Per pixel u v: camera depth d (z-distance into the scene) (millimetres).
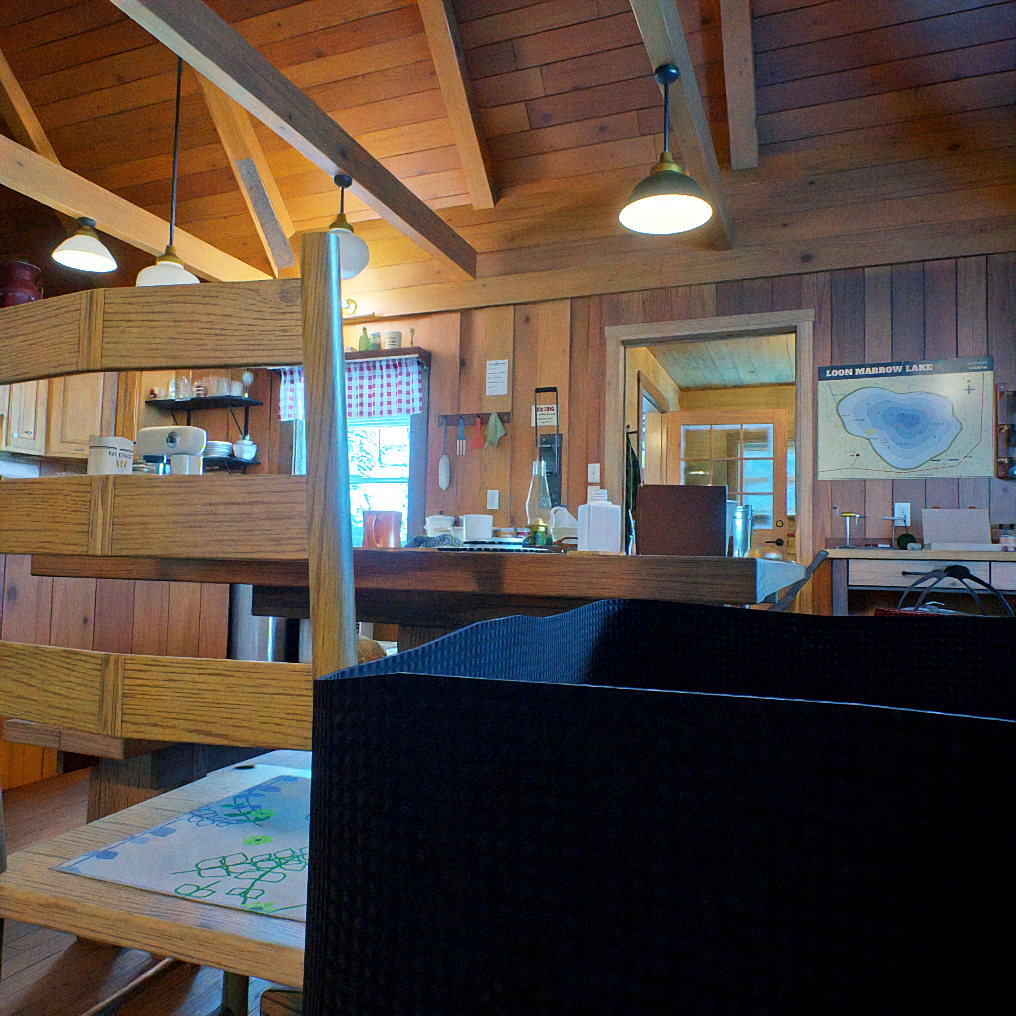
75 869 746
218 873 745
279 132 3304
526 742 92
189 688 623
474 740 94
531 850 91
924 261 4083
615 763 89
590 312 4735
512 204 4969
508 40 4395
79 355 621
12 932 1578
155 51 4869
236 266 5234
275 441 5545
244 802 960
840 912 80
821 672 263
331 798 104
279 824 884
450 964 94
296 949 607
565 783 90
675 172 2727
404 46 4566
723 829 85
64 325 632
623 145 4585
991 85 3918
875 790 80
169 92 5006
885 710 80
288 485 596
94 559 1018
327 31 4630
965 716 78
